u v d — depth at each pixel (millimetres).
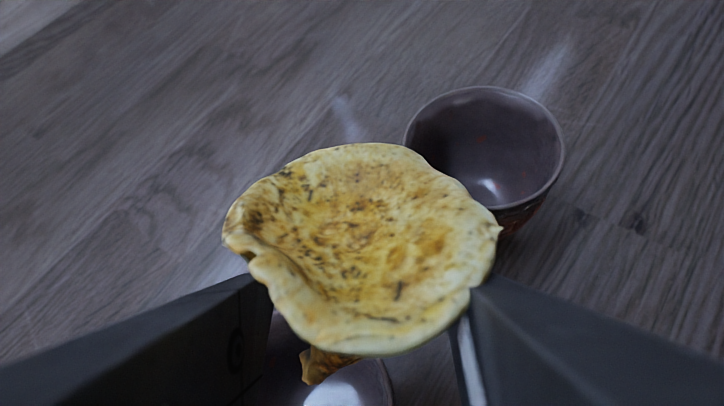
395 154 107
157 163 315
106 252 278
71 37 437
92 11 460
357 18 369
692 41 288
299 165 110
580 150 257
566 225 232
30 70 417
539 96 285
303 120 312
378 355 64
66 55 420
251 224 90
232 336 73
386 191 102
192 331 58
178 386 53
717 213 221
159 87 365
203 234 272
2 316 265
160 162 315
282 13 393
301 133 305
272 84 341
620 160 248
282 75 345
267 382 187
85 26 445
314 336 66
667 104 264
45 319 258
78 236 290
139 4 450
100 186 312
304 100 324
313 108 317
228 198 285
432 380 202
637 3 317
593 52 298
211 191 291
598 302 208
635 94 272
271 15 395
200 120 332
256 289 89
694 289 203
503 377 51
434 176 100
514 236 234
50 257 284
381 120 299
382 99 310
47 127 362
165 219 284
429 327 66
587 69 291
